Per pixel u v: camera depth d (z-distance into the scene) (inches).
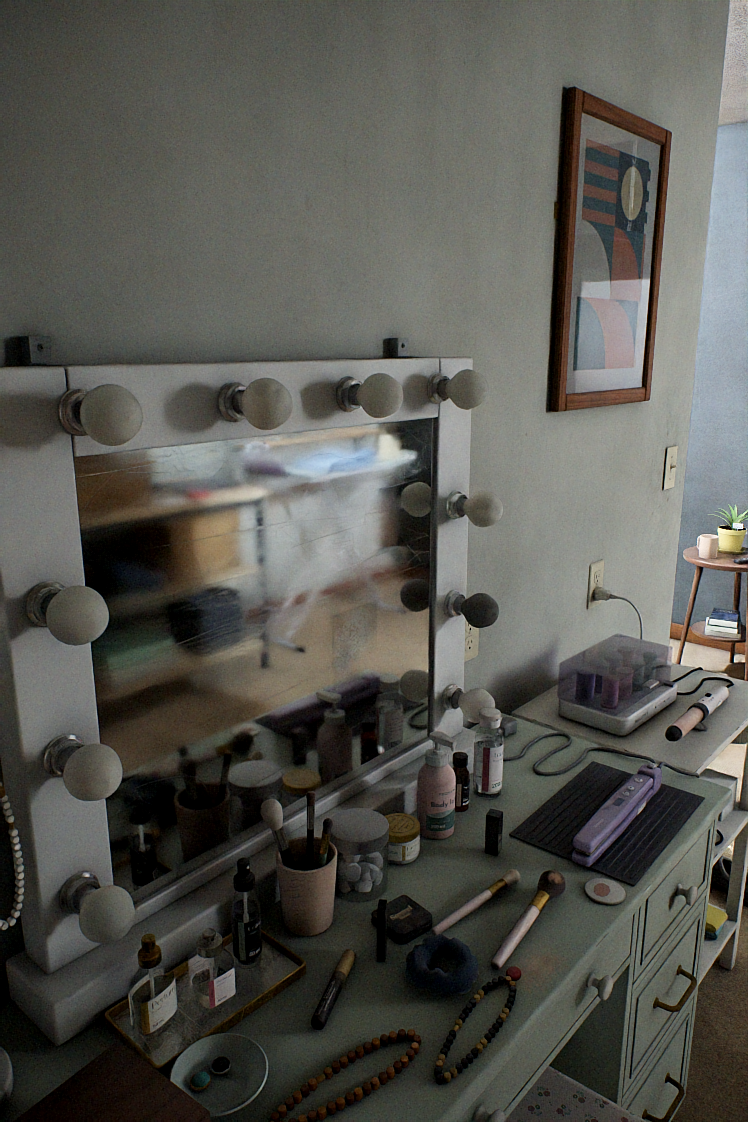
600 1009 49.52
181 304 39.72
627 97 68.63
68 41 33.65
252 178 41.60
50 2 32.87
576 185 63.26
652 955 50.44
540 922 43.02
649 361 78.37
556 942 41.58
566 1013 41.39
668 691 69.61
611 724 64.98
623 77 67.59
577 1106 46.36
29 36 32.48
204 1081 33.09
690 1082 68.47
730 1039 72.69
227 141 40.13
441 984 37.66
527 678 72.42
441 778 49.29
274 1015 37.10
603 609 81.98
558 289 64.80
